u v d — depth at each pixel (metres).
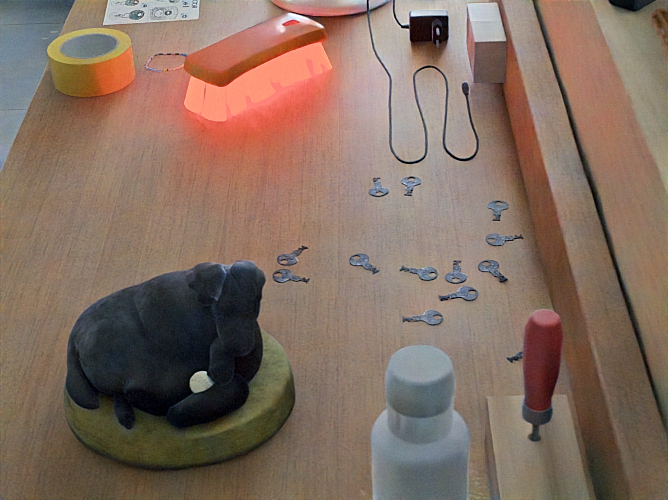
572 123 1.420
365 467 1.124
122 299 1.171
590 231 1.226
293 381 1.194
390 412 0.906
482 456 1.130
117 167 1.578
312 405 1.195
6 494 1.113
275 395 1.150
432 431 0.899
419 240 1.418
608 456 1.015
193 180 1.545
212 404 1.101
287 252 1.408
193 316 1.131
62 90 1.749
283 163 1.570
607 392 1.031
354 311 1.314
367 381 1.221
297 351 1.263
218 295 1.128
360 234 1.433
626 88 1.129
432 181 1.522
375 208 1.477
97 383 1.134
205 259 1.403
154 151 1.607
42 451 1.157
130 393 1.109
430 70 1.767
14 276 1.390
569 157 1.343
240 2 1.988
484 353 1.249
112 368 1.123
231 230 1.449
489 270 1.363
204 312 1.134
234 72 1.649
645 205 1.060
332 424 1.172
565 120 1.410
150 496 1.104
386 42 1.847
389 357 1.250
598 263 1.181
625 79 1.143
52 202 1.515
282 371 1.178
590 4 1.288
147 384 1.114
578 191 1.286
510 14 1.650
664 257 0.998
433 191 1.503
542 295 1.324
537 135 1.386
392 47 1.833
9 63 3.895
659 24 1.192
